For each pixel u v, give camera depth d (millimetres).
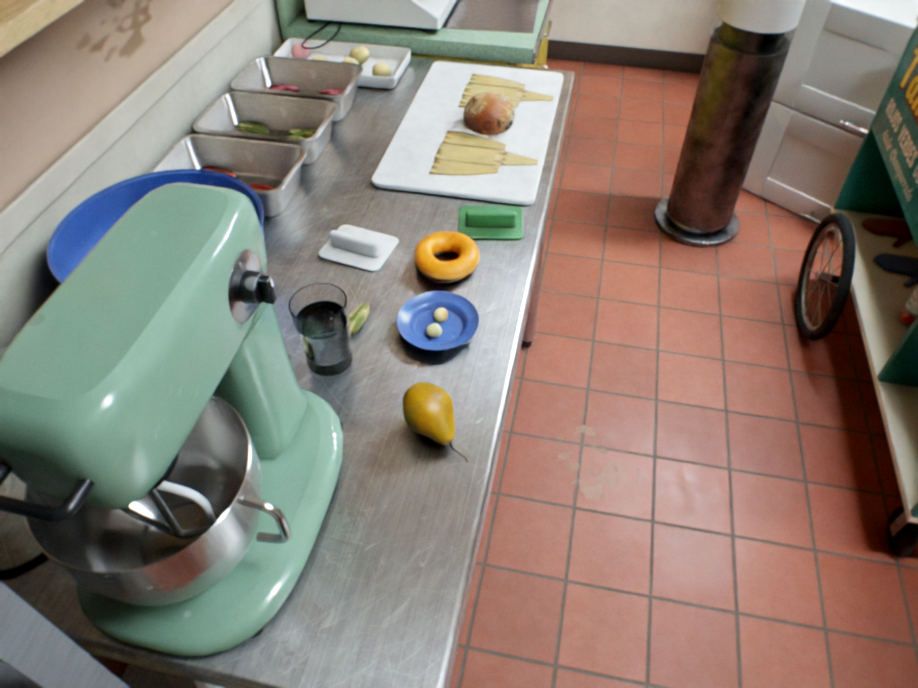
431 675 677
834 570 1664
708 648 1541
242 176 1263
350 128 1380
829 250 2492
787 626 1573
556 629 1572
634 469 1863
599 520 1760
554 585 1643
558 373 2094
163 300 537
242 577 708
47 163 1001
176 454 568
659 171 2834
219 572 631
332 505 806
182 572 582
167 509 672
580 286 2358
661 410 1998
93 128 1076
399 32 1610
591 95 3271
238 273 617
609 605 1610
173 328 533
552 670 1511
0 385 478
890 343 1797
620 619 1587
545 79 1499
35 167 979
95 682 549
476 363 955
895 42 2079
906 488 1500
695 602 1613
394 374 942
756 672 1505
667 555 1694
